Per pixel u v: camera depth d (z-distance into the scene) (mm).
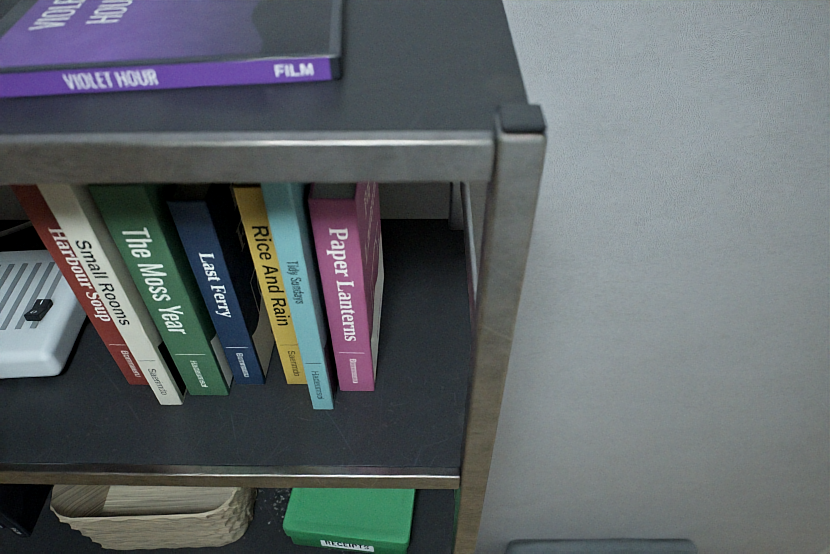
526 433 978
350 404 471
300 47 260
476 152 230
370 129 235
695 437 984
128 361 462
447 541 667
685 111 555
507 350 317
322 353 416
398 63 276
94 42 267
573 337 798
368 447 444
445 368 494
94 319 426
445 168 235
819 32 500
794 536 1289
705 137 575
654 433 975
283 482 434
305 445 445
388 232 617
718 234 664
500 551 1357
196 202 350
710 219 649
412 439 448
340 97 253
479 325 303
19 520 653
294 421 460
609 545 1274
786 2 482
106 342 445
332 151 230
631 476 1086
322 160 233
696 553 1281
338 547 651
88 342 517
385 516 634
